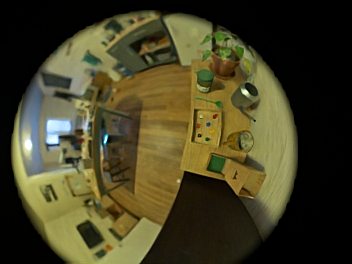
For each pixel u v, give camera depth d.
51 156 1.976
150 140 1.205
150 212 1.421
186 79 0.802
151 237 1.019
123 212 1.727
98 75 1.198
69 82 1.061
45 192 0.590
